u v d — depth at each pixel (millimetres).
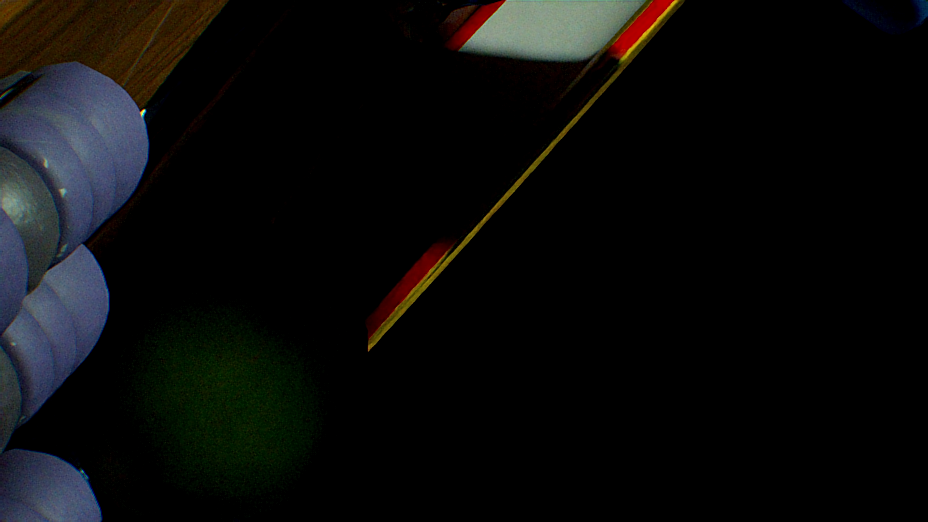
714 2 3355
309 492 2787
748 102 3299
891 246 3133
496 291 3007
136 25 344
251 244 521
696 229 3169
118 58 352
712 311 3121
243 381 508
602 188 3140
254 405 510
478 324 2975
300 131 647
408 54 744
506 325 2990
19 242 209
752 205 3223
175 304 511
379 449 2846
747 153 3259
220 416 509
